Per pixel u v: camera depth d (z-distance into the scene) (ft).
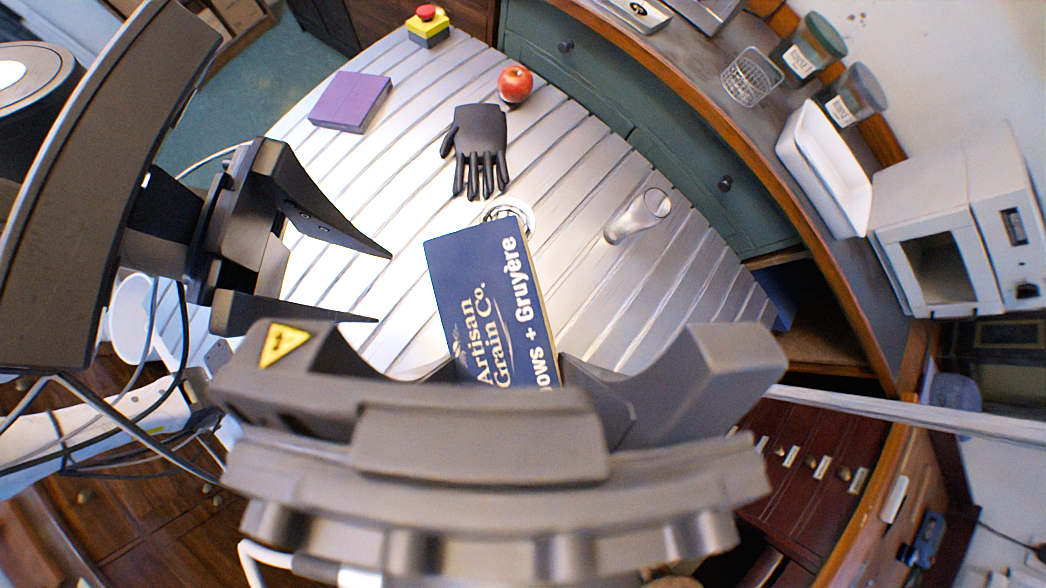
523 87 1.534
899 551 1.005
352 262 1.564
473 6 1.754
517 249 0.429
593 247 1.686
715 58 1.307
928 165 0.995
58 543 0.752
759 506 1.840
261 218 0.416
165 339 1.301
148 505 1.446
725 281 1.783
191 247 0.287
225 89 3.733
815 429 1.863
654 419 0.183
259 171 0.337
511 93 1.566
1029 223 0.506
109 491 1.230
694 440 0.186
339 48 3.917
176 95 0.177
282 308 0.438
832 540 1.158
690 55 1.276
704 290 1.754
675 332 1.734
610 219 1.758
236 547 1.893
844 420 1.654
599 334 1.643
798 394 1.148
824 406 0.996
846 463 1.426
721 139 1.424
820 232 1.272
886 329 1.322
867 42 1.069
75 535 0.846
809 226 1.283
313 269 1.494
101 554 0.913
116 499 1.241
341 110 1.494
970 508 1.005
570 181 1.710
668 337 1.692
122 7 1.787
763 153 1.260
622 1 1.261
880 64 1.096
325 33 3.564
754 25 1.452
